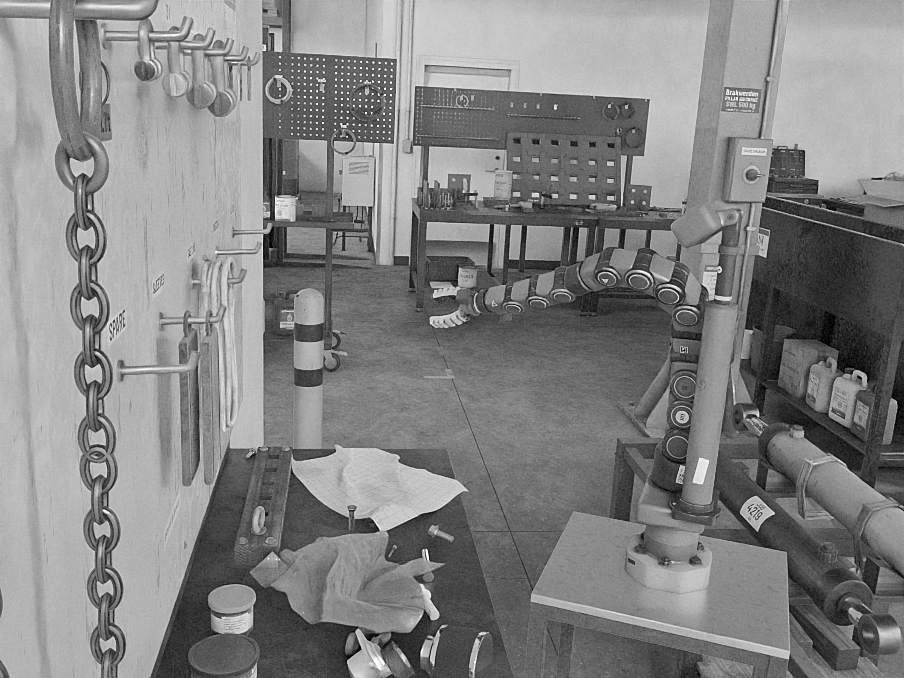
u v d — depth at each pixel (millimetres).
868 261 4246
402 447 4589
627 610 1606
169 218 1225
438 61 9116
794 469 2700
